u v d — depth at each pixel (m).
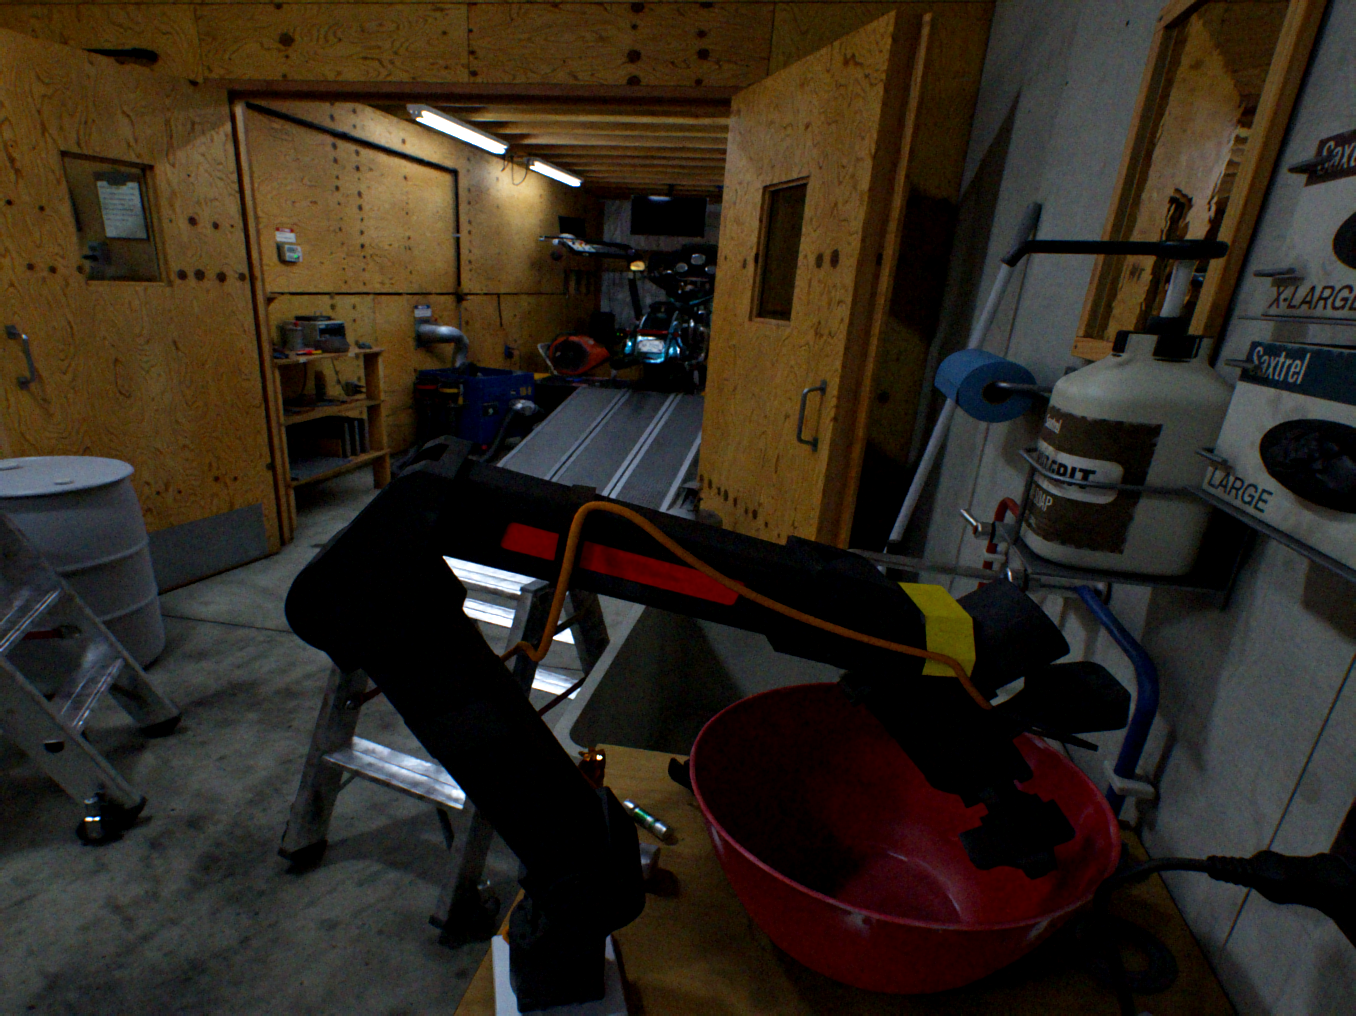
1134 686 0.782
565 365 7.386
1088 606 0.843
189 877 1.645
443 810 1.573
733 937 0.584
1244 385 0.505
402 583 0.370
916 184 2.585
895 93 1.763
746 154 2.459
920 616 0.460
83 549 2.187
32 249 2.381
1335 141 0.446
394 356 5.260
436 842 1.784
